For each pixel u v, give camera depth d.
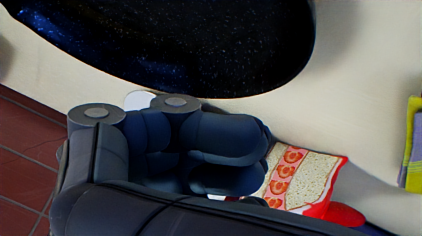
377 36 0.397
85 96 0.673
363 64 0.431
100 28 0.495
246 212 0.132
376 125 0.503
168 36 0.477
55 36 0.497
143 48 0.497
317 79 0.471
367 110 0.486
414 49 0.396
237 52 0.454
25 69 0.663
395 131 0.501
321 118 0.526
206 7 0.424
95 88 0.642
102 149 0.167
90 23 0.493
